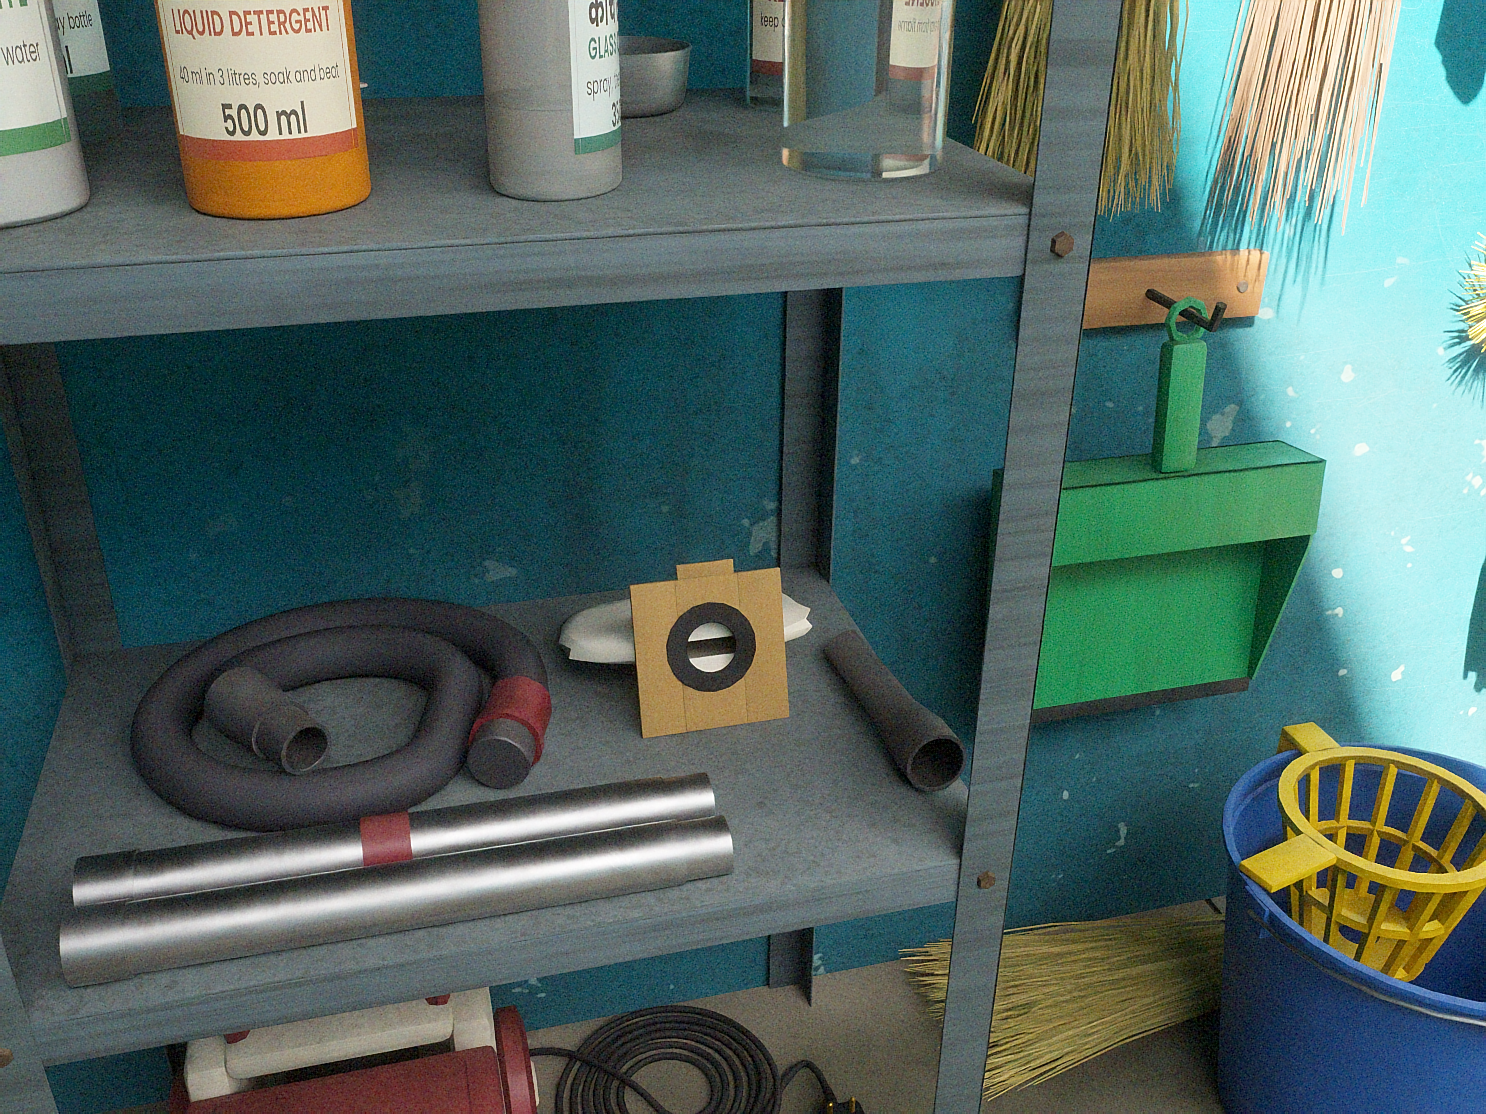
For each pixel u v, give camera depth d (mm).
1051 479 655
